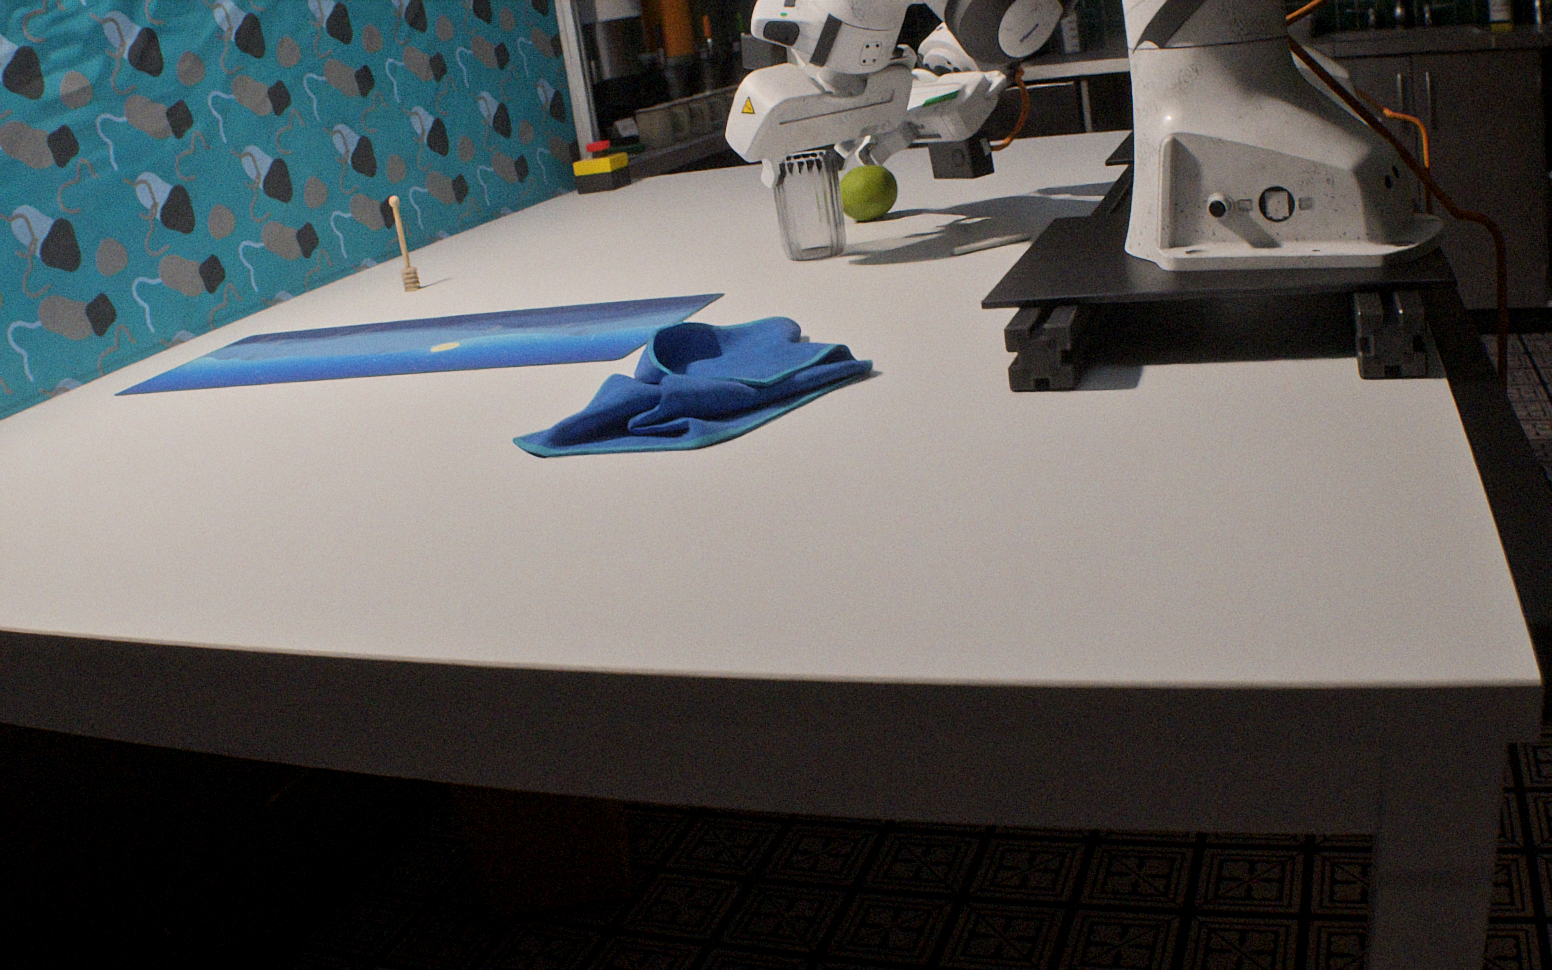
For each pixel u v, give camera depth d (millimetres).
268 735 654
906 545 632
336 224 1771
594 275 1472
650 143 2983
